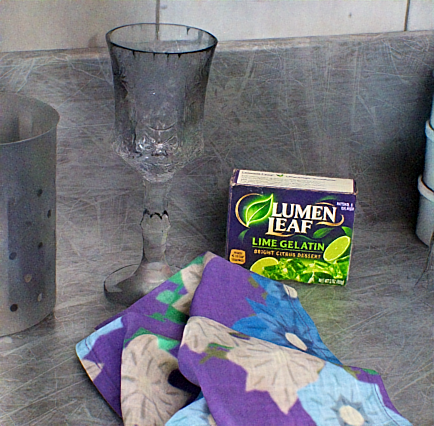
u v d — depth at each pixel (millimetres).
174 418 593
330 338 728
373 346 722
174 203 827
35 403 643
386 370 696
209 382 603
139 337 637
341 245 780
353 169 872
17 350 694
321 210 769
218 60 793
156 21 796
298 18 834
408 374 693
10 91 746
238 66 800
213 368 612
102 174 796
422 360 709
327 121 846
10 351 693
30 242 692
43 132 727
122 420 633
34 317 716
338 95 840
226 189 838
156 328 659
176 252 830
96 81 766
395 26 867
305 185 771
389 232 883
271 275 793
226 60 795
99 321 732
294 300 745
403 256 845
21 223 681
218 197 838
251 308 709
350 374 656
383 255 845
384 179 887
